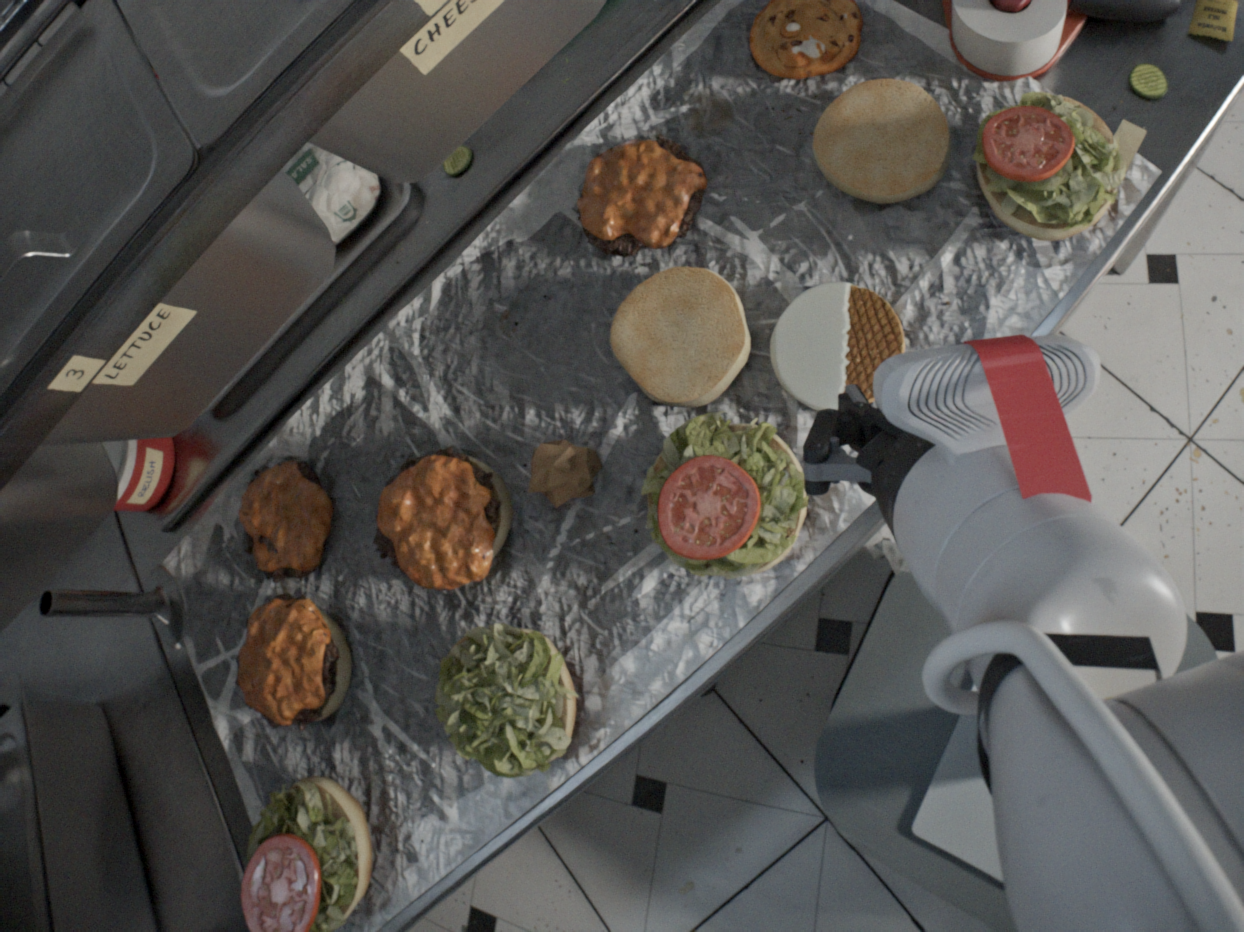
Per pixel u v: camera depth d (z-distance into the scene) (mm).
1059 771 127
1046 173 506
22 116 366
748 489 491
